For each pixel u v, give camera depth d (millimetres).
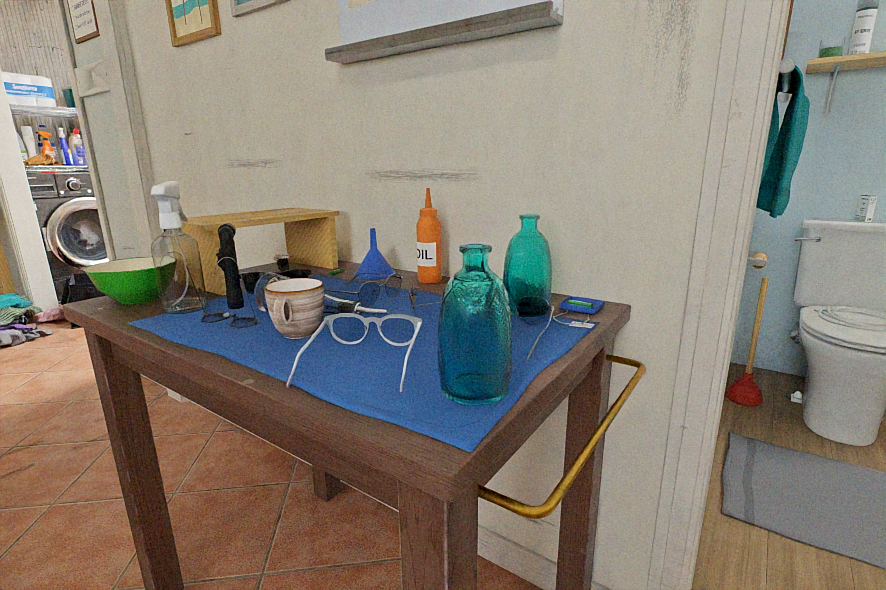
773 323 2276
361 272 1055
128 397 929
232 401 659
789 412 1933
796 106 1022
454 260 1081
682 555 910
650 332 862
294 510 1410
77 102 2020
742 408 1968
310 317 675
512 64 896
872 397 1623
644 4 749
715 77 718
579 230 895
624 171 824
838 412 1702
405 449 421
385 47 984
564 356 621
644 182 810
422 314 794
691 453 855
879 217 1970
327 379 557
